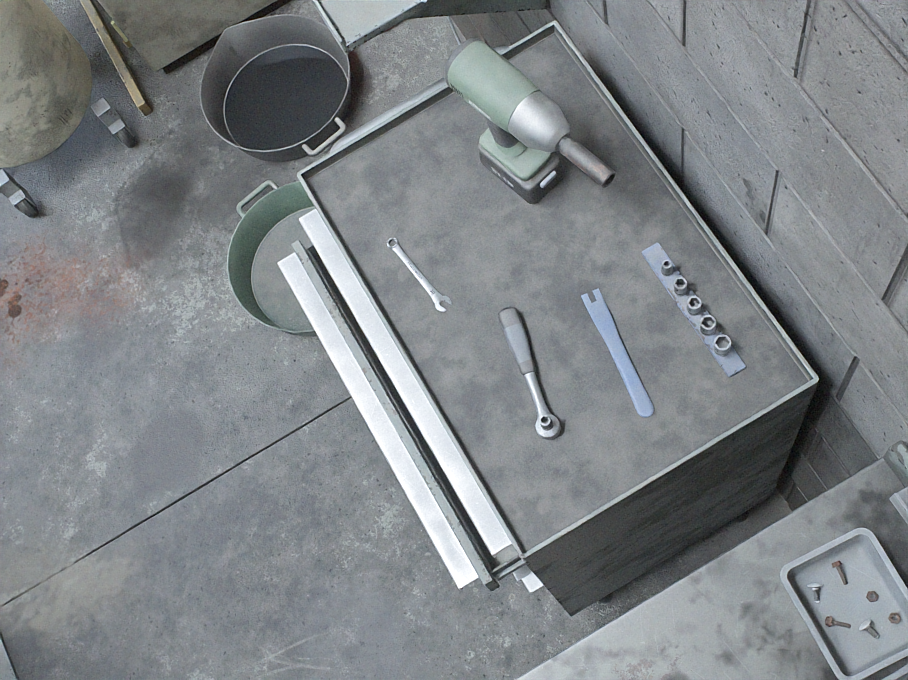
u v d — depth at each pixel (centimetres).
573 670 153.8
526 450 161.1
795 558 153.5
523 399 163.5
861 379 153.4
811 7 107.9
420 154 178.4
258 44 298.3
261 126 293.6
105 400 277.7
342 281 178.1
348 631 250.8
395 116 178.9
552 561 167.1
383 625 249.9
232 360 275.4
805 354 170.8
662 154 182.3
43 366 283.4
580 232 169.9
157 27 284.1
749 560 154.4
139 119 301.2
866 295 134.8
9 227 297.6
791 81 120.8
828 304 148.9
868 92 106.0
